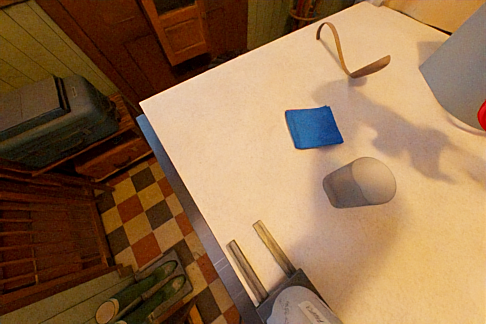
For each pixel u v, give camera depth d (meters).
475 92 0.325
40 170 0.751
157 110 0.395
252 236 0.272
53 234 0.920
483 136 0.347
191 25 0.845
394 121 0.368
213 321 0.888
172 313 0.905
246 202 0.296
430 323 0.220
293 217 0.284
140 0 0.674
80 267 0.862
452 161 0.323
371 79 0.427
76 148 0.759
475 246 0.258
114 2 0.682
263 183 0.311
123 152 1.025
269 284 0.244
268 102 0.399
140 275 0.981
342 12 0.577
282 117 0.378
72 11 0.633
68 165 1.129
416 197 0.294
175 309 0.911
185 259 1.017
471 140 0.343
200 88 0.424
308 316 0.153
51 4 0.582
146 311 0.727
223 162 0.332
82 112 0.657
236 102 0.400
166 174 0.326
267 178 0.315
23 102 0.628
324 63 0.458
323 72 0.442
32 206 0.991
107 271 0.888
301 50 0.485
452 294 0.233
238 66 0.459
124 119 0.871
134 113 1.115
